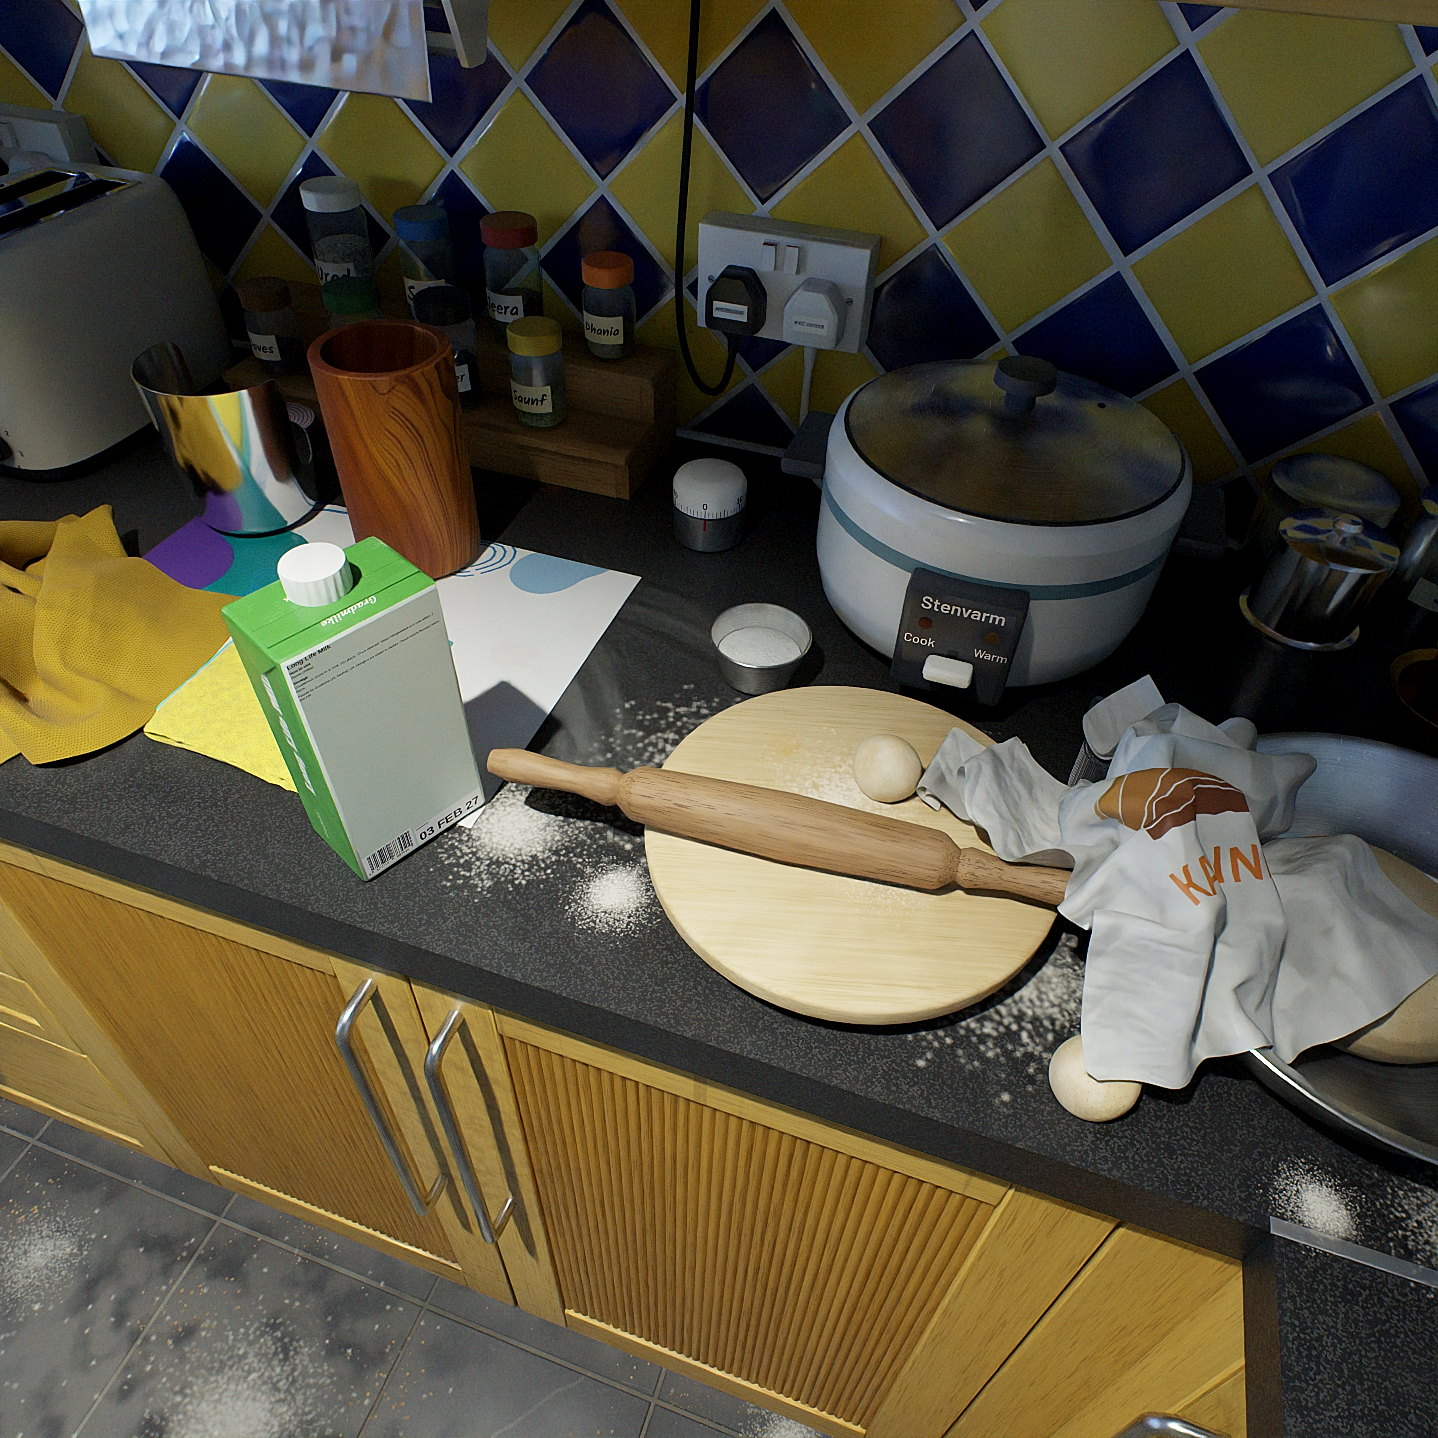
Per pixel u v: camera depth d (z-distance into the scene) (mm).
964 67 734
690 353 952
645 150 845
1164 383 833
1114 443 682
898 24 730
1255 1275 490
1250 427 832
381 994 670
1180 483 677
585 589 822
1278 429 826
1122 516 646
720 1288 851
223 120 951
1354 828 650
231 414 769
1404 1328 455
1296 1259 474
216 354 1019
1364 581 641
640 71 806
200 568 825
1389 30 647
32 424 868
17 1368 1203
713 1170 695
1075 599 665
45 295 834
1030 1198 564
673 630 791
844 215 827
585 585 826
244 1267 1289
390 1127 739
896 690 750
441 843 633
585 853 632
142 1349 1221
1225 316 785
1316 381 794
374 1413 1183
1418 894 554
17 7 944
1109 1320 635
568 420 933
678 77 800
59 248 838
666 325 941
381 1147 900
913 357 886
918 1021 556
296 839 632
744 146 817
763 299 849
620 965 575
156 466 937
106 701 689
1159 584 856
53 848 658
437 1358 1224
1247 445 842
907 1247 673
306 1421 1175
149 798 652
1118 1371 683
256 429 787
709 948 542
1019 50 717
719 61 784
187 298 968
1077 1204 527
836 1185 644
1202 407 835
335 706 518
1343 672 781
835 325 830
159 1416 1173
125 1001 868
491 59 837
